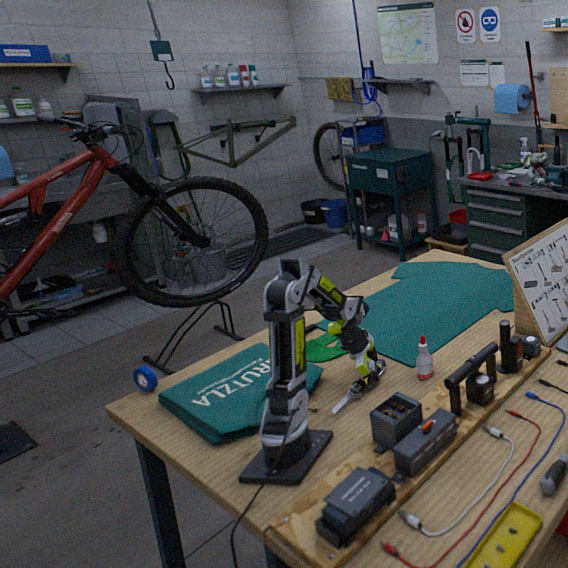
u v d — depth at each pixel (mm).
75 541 2049
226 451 1247
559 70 3680
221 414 1323
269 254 4736
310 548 980
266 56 5148
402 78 4635
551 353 1570
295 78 5422
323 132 5247
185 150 4316
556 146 3145
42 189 2314
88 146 2421
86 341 3416
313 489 1104
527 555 963
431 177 4601
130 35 4254
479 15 3998
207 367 1580
